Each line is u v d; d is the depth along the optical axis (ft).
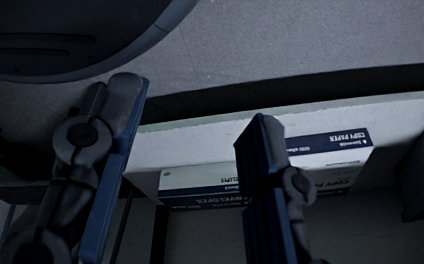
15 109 2.316
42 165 3.401
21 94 2.132
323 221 2.720
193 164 2.140
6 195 2.295
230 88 2.123
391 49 1.703
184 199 2.055
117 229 3.214
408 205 1.942
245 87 2.111
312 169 1.832
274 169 0.259
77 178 0.172
